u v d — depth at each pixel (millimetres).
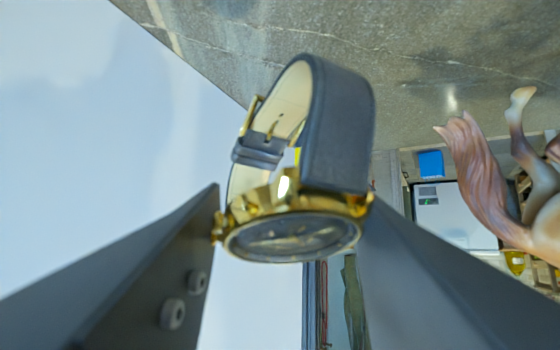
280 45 214
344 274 2258
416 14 183
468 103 284
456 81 250
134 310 53
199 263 86
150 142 199
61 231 146
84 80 163
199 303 87
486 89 260
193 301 82
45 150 143
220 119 271
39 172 140
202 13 188
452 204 3353
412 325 61
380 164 2362
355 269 2152
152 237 66
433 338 53
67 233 148
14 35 136
